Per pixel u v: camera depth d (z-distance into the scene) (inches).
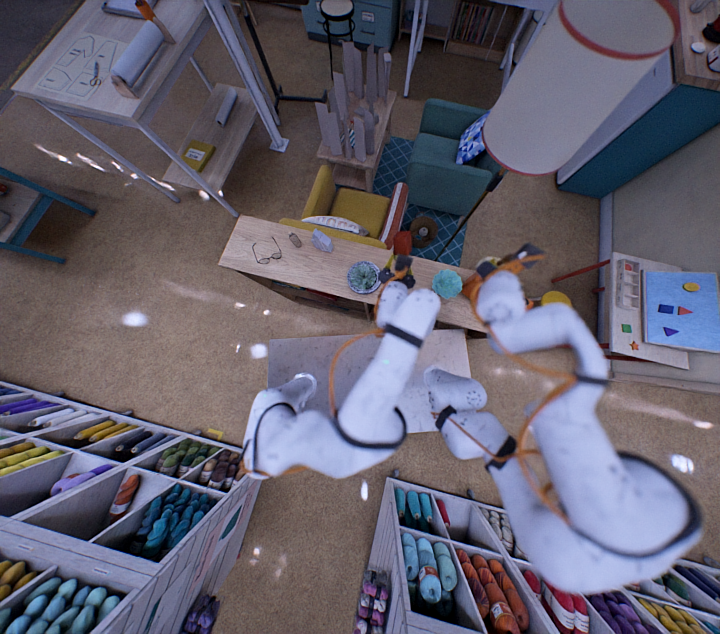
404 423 13.98
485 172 54.76
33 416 52.06
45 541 28.39
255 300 70.79
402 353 13.17
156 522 35.13
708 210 52.43
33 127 83.99
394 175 82.52
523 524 11.82
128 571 27.55
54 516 33.40
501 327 13.05
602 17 18.85
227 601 53.78
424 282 35.20
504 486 14.22
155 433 56.81
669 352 49.39
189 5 49.63
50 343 66.41
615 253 54.66
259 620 53.11
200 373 65.44
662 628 35.19
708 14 52.38
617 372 62.77
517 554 45.23
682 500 8.54
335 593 54.58
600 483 8.77
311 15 89.68
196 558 35.23
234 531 47.09
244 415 63.15
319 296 51.31
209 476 48.87
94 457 43.28
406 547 38.41
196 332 68.10
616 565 9.55
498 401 65.54
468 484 60.53
